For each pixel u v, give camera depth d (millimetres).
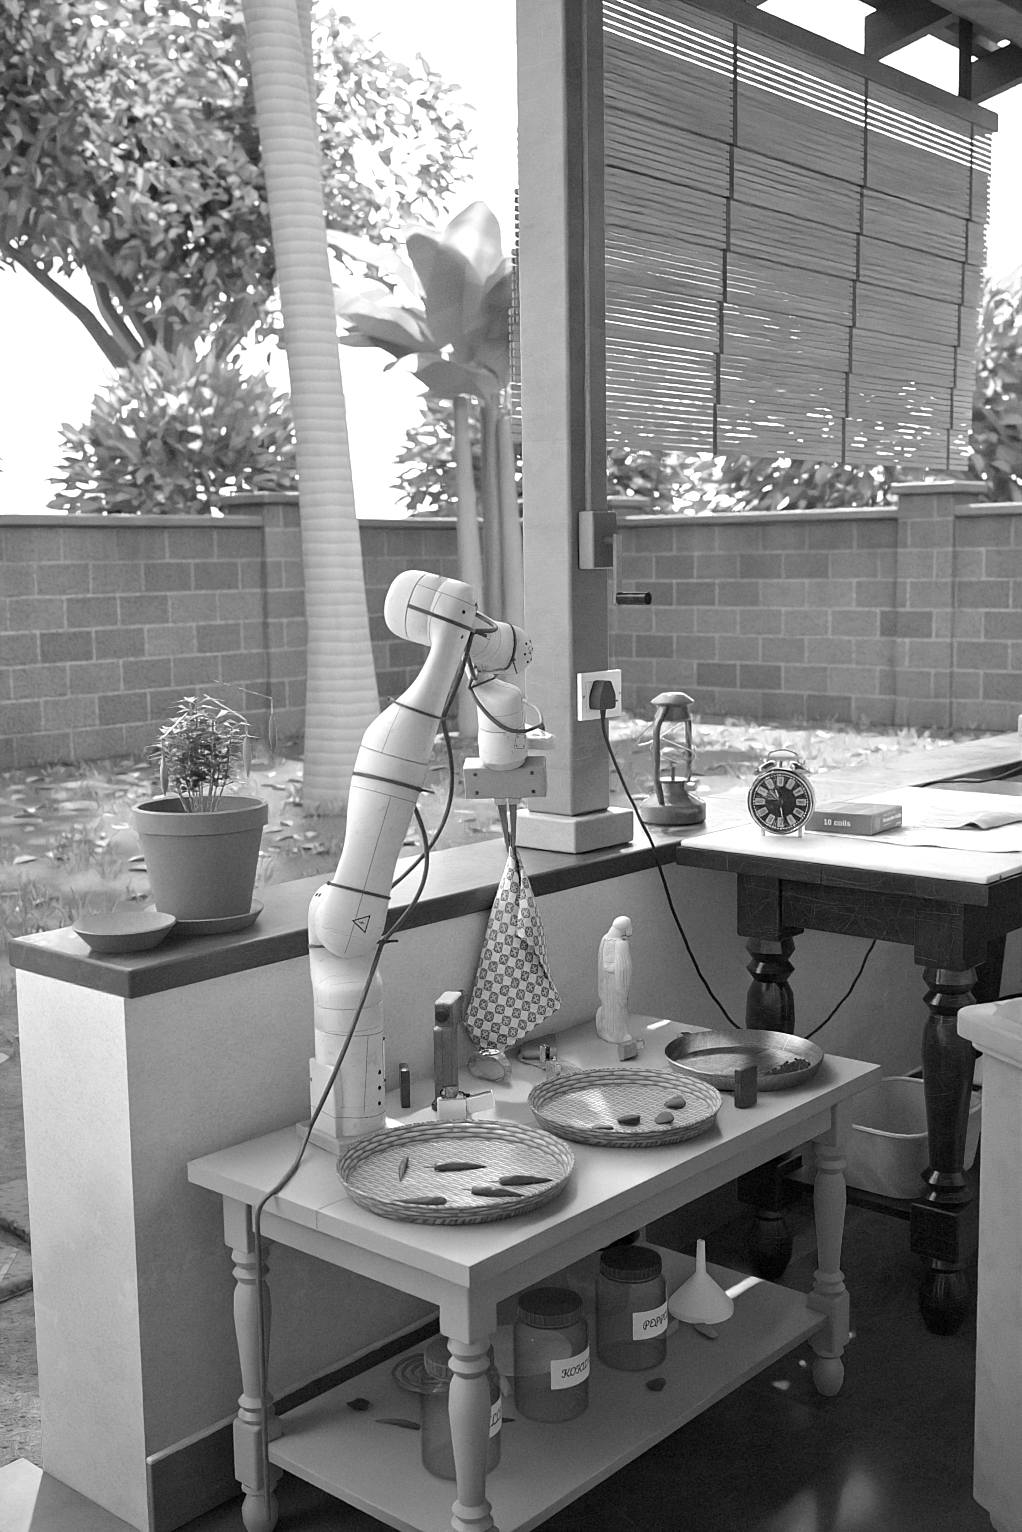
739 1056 2521
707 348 3517
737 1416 2473
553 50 2716
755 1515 2217
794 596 12837
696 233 3428
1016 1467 1848
